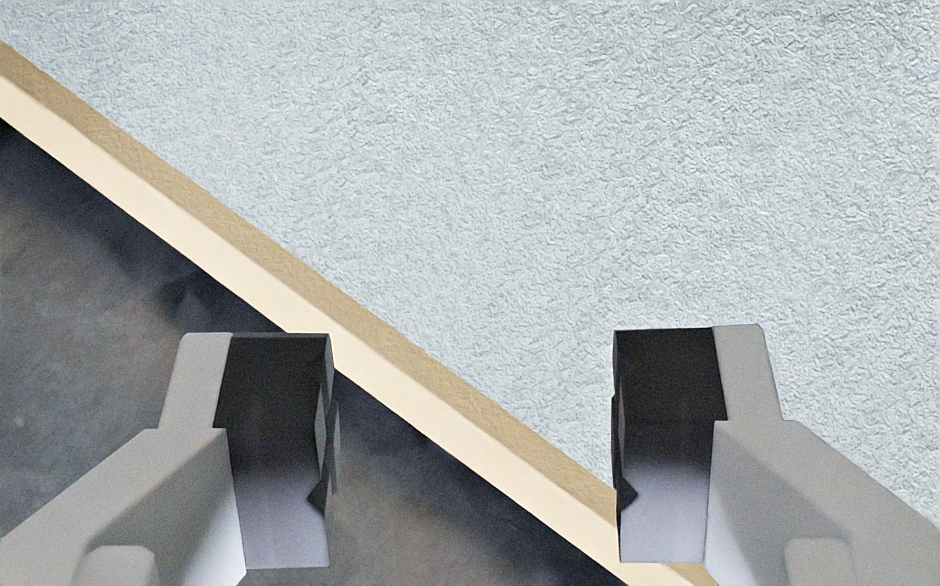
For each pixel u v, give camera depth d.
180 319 0.478
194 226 0.446
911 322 0.314
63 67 0.450
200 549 0.156
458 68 0.349
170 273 0.485
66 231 0.486
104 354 0.468
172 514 0.150
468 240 0.397
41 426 0.453
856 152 0.304
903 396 0.328
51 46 0.452
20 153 0.497
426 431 0.444
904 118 0.286
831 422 0.365
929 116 0.286
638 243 0.358
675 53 0.310
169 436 0.153
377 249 0.416
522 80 0.349
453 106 0.367
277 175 0.421
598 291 0.374
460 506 0.464
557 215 0.359
